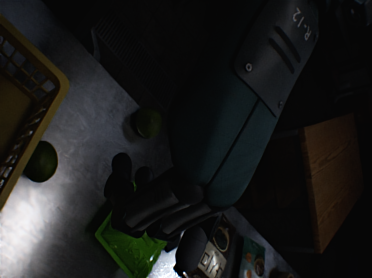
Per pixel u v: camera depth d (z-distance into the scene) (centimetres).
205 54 11.2
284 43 10.6
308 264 324.4
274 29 10.3
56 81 46.9
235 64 10.3
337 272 397.8
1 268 46.0
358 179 177.3
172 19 207.6
